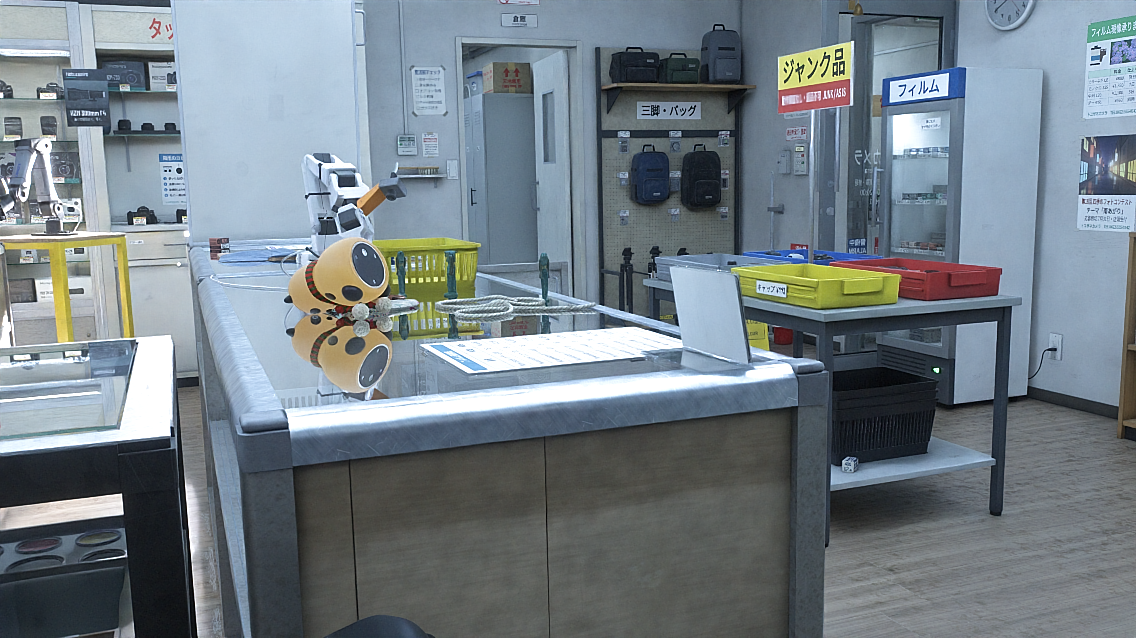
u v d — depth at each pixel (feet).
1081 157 14.897
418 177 21.050
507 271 12.587
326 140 11.427
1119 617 8.201
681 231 23.447
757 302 10.501
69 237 13.356
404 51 20.599
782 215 22.338
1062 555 9.544
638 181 22.335
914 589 8.839
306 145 11.358
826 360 9.591
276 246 10.867
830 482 9.803
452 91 21.075
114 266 17.755
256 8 10.865
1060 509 10.836
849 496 11.426
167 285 18.193
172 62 18.484
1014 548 9.747
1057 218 15.387
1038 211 15.715
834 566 9.396
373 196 5.414
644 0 22.396
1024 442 13.533
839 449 10.415
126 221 18.973
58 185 18.498
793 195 21.884
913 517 10.684
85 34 17.104
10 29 16.711
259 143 11.167
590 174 22.471
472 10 21.004
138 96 18.802
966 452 10.882
